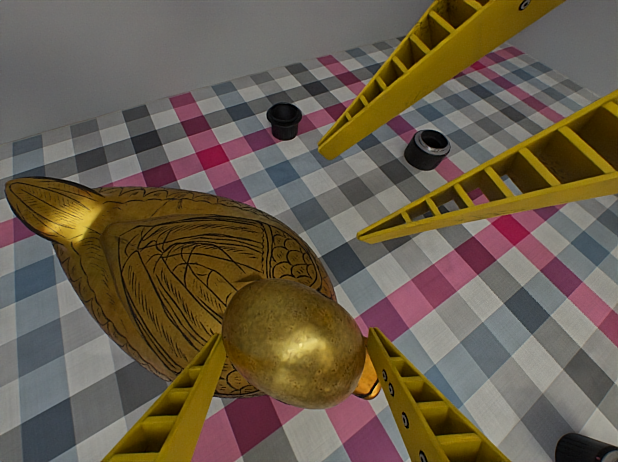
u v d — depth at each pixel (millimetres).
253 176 373
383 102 100
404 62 101
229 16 401
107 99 405
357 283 300
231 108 448
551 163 71
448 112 483
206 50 425
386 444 225
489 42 88
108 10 321
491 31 84
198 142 401
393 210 357
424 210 90
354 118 104
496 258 328
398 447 224
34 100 355
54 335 252
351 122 105
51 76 344
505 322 287
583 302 304
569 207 381
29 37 302
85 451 209
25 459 204
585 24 525
